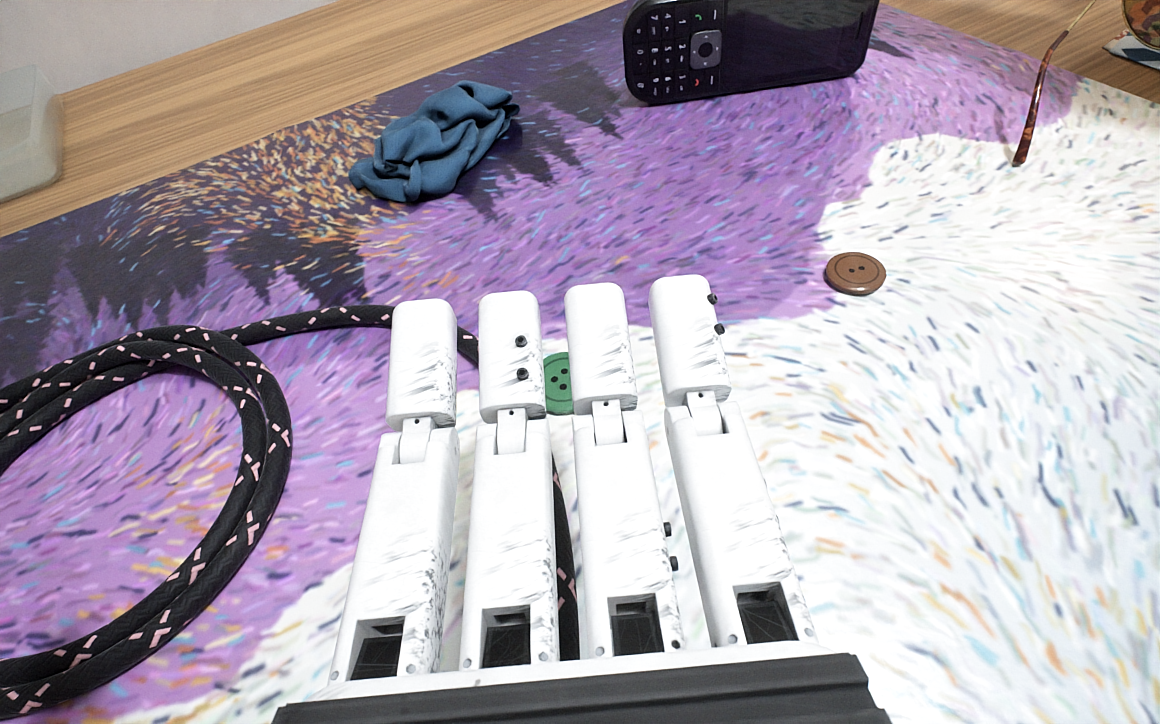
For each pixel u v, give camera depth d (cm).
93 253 31.2
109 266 30.3
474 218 29.1
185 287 28.5
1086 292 21.9
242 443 21.5
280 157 34.8
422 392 12.8
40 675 17.3
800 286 23.8
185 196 33.6
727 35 30.6
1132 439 18.3
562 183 30.0
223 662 17.5
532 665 8.1
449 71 39.2
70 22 44.4
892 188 26.7
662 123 32.3
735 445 11.6
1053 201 25.0
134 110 41.6
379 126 35.8
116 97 43.3
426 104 32.9
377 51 42.7
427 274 27.0
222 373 23.3
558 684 7.5
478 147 32.1
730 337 22.6
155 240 31.3
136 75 45.3
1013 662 15.1
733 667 7.5
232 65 44.3
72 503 21.5
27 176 35.4
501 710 7.2
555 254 26.7
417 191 29.4
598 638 9.2
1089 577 16.1
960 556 16.8
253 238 30.3
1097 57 31.3
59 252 31.7
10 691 16.9
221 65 44.5
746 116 31.7
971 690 14.8
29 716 17.2
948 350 21.1
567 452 20.4
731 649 8.1
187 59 46.0
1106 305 21.4
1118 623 15.3
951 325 21.7
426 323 13.5
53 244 32.2
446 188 30.2
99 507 21.2
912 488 18.2
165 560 19.7
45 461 23.0
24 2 42.6
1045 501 17.4
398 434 12.6
